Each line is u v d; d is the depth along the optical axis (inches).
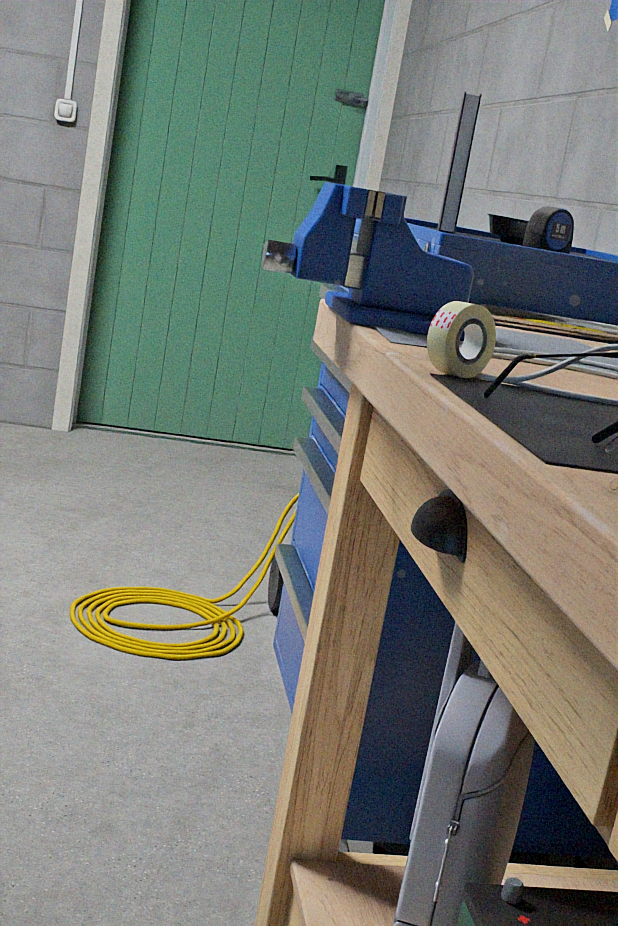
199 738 84.61
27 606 102.86
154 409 174.25
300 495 87.24
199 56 162.82
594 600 20.23
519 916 40.52
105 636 98.37
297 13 163.15
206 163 166.53
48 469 146.40
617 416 32.46
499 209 108.92
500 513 25.47
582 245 87.91
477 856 43.81
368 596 51.39
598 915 41.36
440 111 135.32
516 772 45.01
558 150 95.51
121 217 166.78
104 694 88.85
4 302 161.42
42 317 162.63
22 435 160.62
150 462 158.15
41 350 163.72
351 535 50.58
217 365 173.99
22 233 159.49
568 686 26.16
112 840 70.16
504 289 58.74
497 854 45.01
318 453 80.74
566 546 21.72
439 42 140.03
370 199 43.38
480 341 35.03
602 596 19.94
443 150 131.73
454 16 134.53
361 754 64.09
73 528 125.76
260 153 167.20
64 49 154.40
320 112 166.91
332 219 44.68
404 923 45.12
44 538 121.04
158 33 161.34
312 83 165.77
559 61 97.91
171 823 73.08
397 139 156.08
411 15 157.43
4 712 83.37
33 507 130.47
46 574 111.18
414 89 149.96
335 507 51.62
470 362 34.96
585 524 21.02
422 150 141.50
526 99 105.21
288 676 82.51
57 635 97.95
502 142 110.61
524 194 102.48
